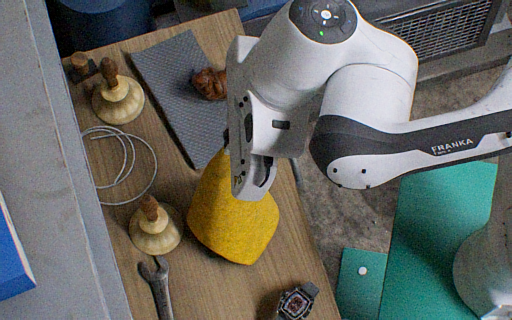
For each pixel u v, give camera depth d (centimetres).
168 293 175.2
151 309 175.1
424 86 278.4
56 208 103.1
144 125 184.4
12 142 105.1
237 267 177.0
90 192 137.0
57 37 286.0
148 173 181.9
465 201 180.3
